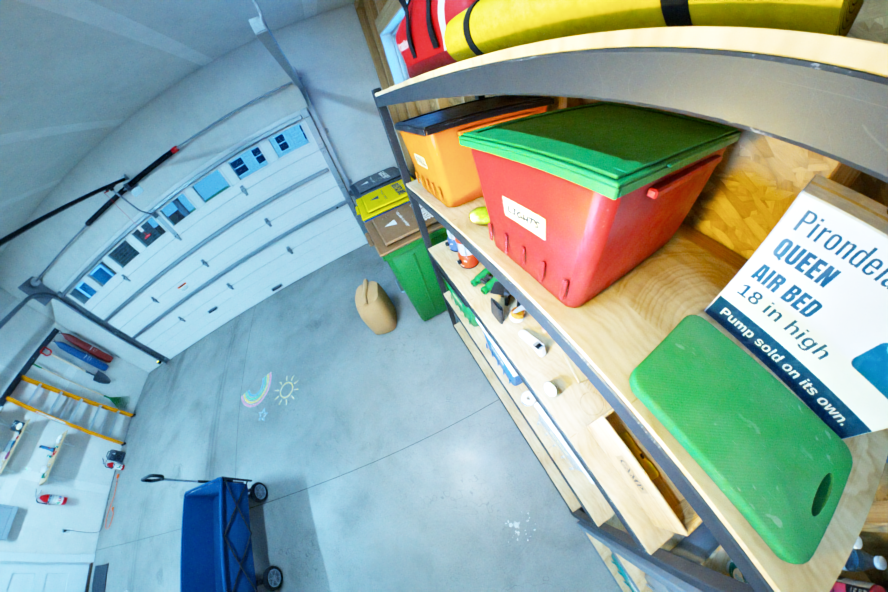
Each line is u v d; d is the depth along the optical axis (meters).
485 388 1.852
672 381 0.309
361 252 3.603
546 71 0.195
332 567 1.161
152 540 1.267
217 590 0.887
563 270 0.423
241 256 2.899
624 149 0.273
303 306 3.100
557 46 0.168
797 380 0.220
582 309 0.475
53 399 1.456
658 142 0.277
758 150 0.313
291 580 1.103
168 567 1.107
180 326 2.994
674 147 0.247
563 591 0.869
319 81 2.047
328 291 3.169
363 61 2.078
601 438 0.606
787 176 0.280
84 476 1.450
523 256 0.522
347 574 1.124
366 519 1.367
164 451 1.982
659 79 0.114
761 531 0.143
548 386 0.772
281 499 1.525
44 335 1.560
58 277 1.575
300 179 2.661
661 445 0.284
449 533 1.233
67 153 0.964
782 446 0.183
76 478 1.347
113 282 2.058
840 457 0.129
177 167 1.872
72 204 0.998
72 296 1.768
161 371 3.068
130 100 1.105
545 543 1.073
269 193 2.583
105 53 0.546
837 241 0.136
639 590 0.535
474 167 0.776
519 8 0.208
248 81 1.726
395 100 0.648
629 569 0.594
